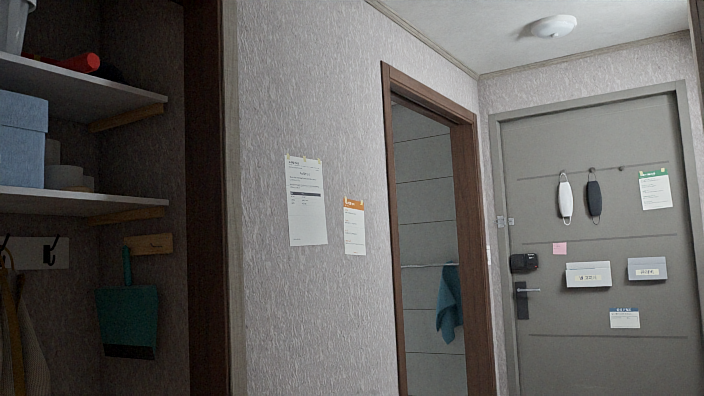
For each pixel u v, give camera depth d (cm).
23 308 156.8
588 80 322.3
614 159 318.6
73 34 189.8
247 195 166.1
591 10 266.6
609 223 317.8
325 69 209.0
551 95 333.1
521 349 339.5
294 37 194.3
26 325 155.6
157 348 171.2
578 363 321.6
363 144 227.4
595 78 320.3
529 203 342.9
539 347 333.9
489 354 327.2
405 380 235.3
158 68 179.7
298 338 179.6
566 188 329.1
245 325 159.9
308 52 200.6
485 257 335.6
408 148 404.5
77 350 180.0
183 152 170.6
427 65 292.4
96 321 186.8
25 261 166.9
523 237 343.5
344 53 221.9
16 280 157.7
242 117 167.6
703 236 286.2
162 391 168.8
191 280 160.8
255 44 176.1
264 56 179.3
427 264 383.2
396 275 237.7
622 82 312.4
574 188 329.3
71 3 190.2
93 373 183.8
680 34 296.1
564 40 303.6
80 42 191.8
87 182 175.3
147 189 178.6
